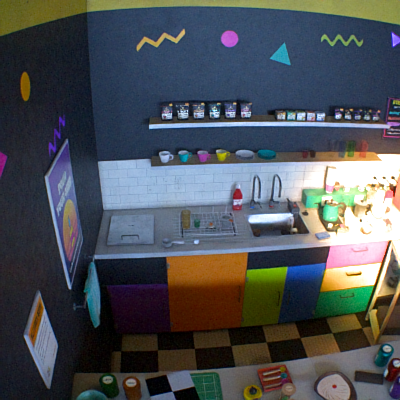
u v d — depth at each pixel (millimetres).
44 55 1577
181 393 1545
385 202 3219
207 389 1768
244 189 3270
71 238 2013
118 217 3105
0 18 1055
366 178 3322
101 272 2820
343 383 1723
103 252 2739
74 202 2127
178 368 2937
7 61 1156
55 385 1487
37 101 1512
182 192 3234
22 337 1206
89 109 2705
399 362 1703
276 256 2885
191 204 3295
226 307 3092
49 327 1486
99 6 2473
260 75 2825
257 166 2949
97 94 2788
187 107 2802
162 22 2577
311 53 2763
